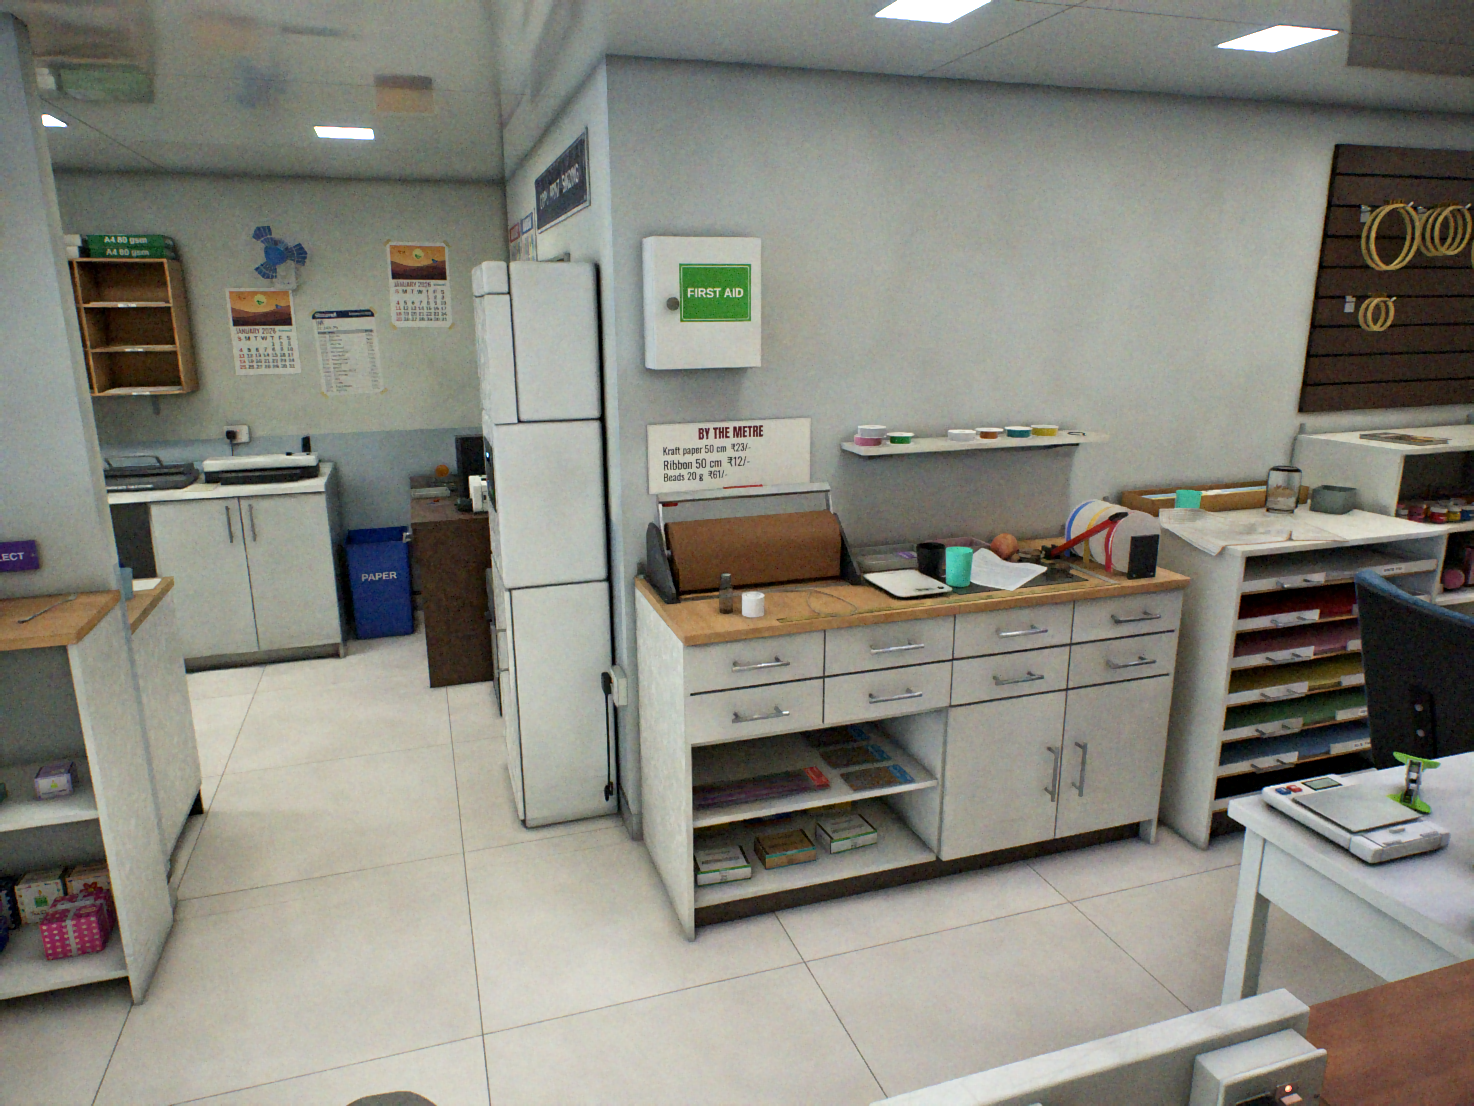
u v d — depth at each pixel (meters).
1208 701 2.850
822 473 2.906
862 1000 2.303
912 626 2.505
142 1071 2.107
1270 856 1.492
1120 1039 0.815
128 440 4.692
